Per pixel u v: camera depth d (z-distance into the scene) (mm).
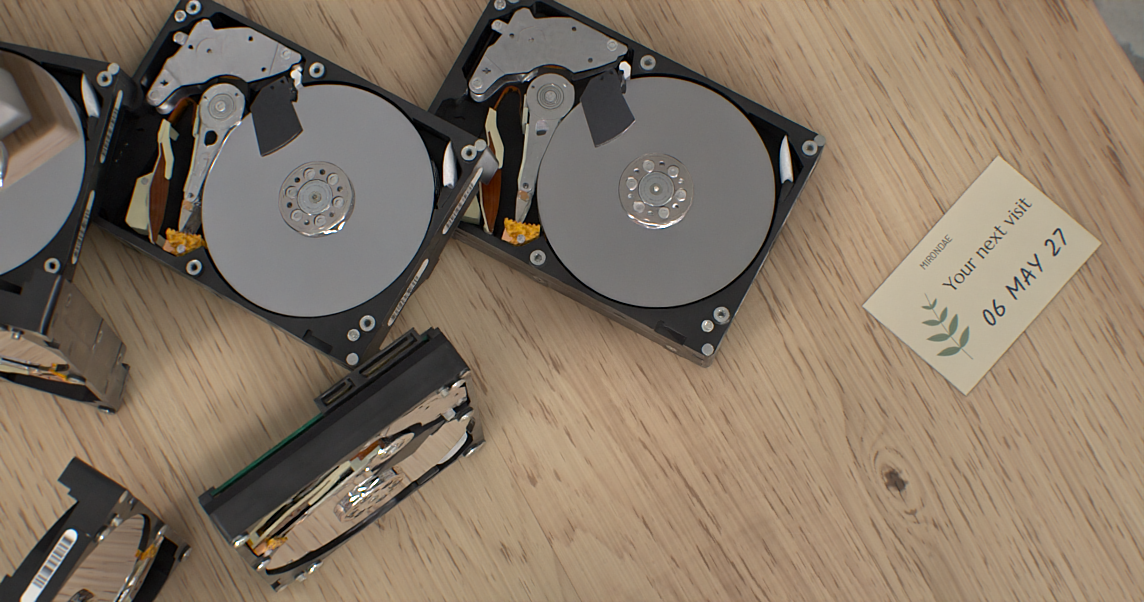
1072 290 1046
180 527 1026
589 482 1030
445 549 1024
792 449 1032
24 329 894
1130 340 1041
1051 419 1034
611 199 1033
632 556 1023
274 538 928
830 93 1064
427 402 902
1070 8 1072
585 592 1020
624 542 1024
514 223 1029
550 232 1030
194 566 1023
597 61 1045
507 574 1022
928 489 1028
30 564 877
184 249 1019
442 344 891
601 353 1041
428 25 1071
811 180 1056
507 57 1045
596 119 1038
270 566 972
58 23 1072
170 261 1019
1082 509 1026
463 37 1070
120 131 1047
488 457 1032
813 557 1023
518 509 1027
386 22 1072
